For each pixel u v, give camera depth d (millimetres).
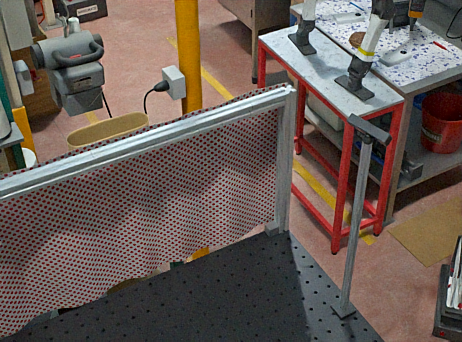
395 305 3334
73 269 2184
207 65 4916
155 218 2271
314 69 3302
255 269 2402
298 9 3745
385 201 3515
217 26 5322
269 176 2422
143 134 1994
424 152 3830
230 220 2420
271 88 2176
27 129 3275
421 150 3843
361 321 2236
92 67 2153
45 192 1963
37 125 4412
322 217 3589
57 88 2159
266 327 2222
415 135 3942
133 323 2237
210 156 2210
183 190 2240
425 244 3621
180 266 2415
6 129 2256
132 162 2063
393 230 3698
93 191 2071
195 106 2490
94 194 2080
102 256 2245
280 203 2433
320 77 3251
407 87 3192
